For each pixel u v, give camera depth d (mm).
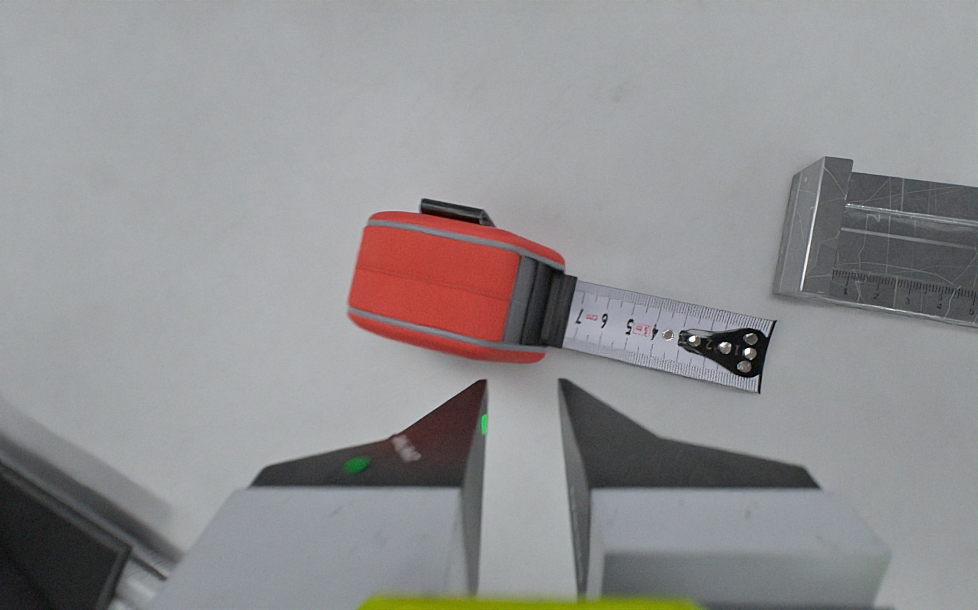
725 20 187
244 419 215
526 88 199
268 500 73
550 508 191
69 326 232
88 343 230
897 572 171
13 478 204
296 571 61
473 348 132
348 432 206
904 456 171
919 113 175
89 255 232
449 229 134
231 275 219
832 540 62
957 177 172
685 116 188
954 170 172
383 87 210
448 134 204
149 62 230
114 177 231
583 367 191
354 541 65
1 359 238
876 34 178
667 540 63
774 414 179
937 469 170
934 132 174
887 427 173
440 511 69
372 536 66
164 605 58
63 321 233
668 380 186
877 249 171
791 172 181
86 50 236
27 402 234
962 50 173
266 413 213
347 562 62
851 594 63
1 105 244
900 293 164
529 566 192
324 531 67
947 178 172
